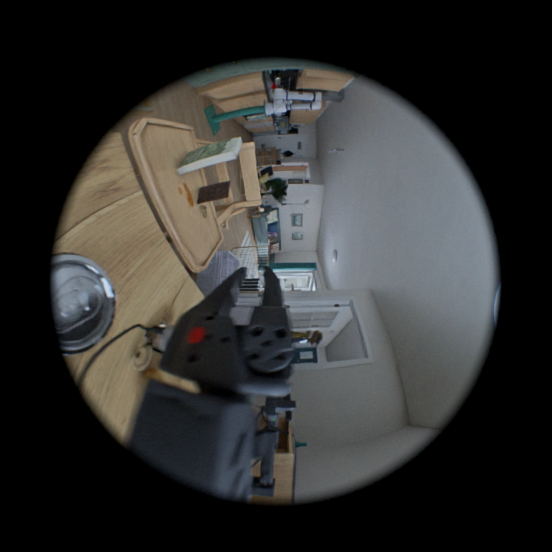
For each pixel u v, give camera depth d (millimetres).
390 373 1021
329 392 1032
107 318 51
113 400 89
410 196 859
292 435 522
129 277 173
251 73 519
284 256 5446
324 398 999
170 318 278
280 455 313
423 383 653
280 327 54
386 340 1287
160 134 156
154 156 170
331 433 751
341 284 3021
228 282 99
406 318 1063
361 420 777
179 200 291
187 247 351
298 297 1865
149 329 66
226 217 641
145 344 179
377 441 547
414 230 914
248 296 1899
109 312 53
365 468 293
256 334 56
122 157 103
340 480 256
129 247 169
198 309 74
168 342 53
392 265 1316
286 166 3869
